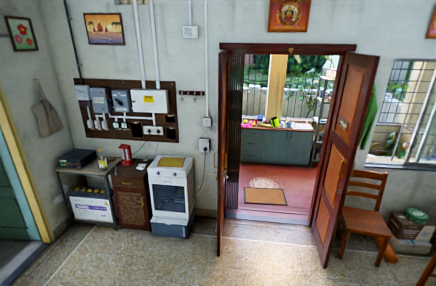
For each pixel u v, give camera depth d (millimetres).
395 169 2550
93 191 2841
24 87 2264
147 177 2648
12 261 2457
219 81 1820
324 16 2101
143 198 2641
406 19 2033
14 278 2276
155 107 2517
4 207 2544
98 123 2746
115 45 2430
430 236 2548
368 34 2110
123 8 2287
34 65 2356
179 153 2813
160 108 2514
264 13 2151
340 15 2083
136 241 2717
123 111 2593
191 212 2851
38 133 2442
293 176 4056
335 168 2245
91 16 2341
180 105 2585
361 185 2577
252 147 4314
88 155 2725
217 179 2156
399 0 1989
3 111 2090
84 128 2828
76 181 3031
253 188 3701
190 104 2566
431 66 3762
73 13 2364
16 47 2144
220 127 1962
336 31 2132
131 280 2274
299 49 2193
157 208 2785
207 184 2929
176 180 2534
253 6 2141
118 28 2351
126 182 2586
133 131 2758
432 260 2103
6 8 2062
